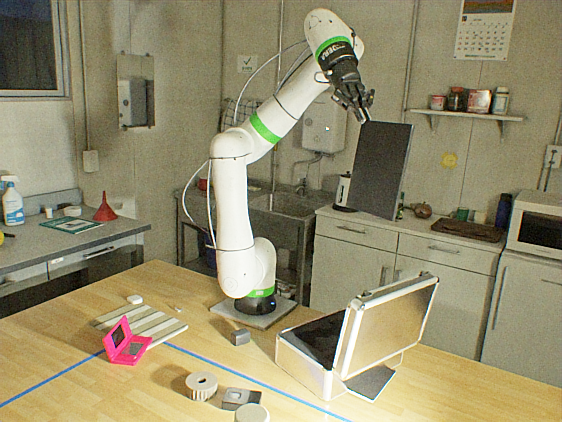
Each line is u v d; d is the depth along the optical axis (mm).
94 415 1176
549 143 2631
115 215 2595
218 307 1723
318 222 2997
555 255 2301
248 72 3579
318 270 3070
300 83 1462
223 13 3590
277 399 1271
